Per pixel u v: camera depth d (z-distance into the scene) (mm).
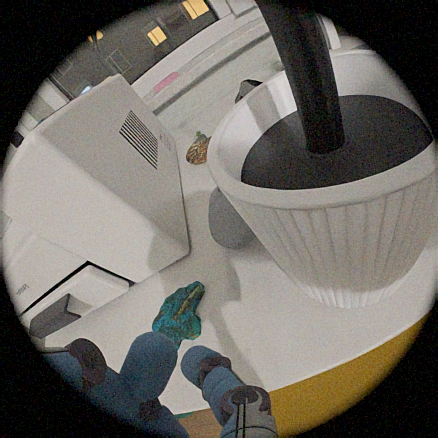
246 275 196
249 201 63
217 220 211
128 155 229
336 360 123
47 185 141
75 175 143
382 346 248
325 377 267
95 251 201
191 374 94
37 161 127
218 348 169
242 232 195
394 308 121
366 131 83
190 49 530
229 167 100
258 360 148
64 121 151
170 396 163
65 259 199
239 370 150
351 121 91
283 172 96
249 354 154
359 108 93
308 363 130
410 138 69
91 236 187
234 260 214
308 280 106
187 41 514
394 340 244
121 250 209
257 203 61
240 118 111
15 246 207
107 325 259
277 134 116
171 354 73
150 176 254
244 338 164
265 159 108
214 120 461
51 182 141
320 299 136
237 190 68
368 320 126
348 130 89
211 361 92
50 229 169
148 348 70
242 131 115
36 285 216
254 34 424
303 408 261
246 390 64
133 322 238
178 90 479
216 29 506
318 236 62
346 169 78
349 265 76
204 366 89
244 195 65
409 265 85
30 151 120
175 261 248
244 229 194
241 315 176
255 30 418
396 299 123
